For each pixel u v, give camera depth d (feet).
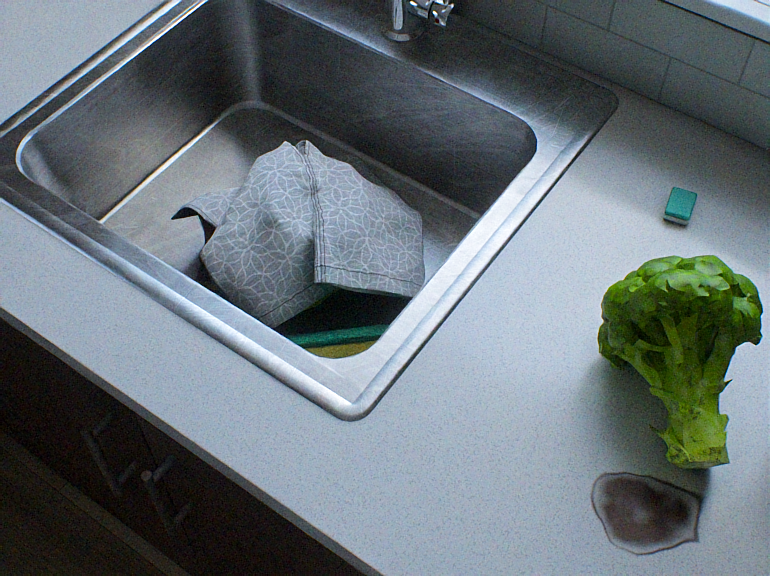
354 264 3.482
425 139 3.845
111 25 3.799
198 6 3.871
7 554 5.611
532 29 3.651
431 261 3.807
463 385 2.833
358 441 2.727
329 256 3.411
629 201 3.251
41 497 5.819
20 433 5.210
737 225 3.188
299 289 3.474
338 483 2.652
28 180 3.306
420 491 2.637
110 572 5.546
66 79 3.597
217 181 4.060
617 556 2.528
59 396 3.998
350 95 3.947
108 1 3.887
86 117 3.627
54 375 3.793
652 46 3.376
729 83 3.290
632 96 3.552
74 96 3.550
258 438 2.733
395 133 3.930
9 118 3.477
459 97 3.586
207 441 2.728
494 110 3.522
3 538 5.668
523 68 3.632
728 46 3.195
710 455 2.506
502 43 3.708
